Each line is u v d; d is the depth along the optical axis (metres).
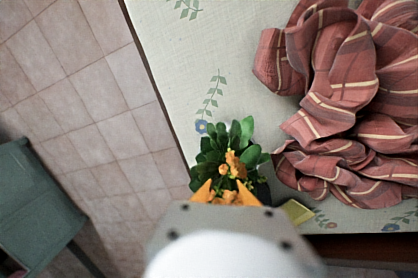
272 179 0.488
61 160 1.429
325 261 0.530
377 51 0.264
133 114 1.073
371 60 0.248
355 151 0.315
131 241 1.765
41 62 1.051
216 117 0.441
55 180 1.576
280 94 0.352
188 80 0.417
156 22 0.381
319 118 0.313
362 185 0.340
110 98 1.057
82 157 1.355
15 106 1.266
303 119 0.349
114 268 2.147
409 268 0.458
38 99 1.188
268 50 0.303
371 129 0.304
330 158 0.340
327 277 1.354
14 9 0.939
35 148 1.433
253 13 0.333
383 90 0.298
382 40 0.253
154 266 0.069
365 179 0.358
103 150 1.270
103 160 1.318
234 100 0.413
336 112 0.292
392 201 0.348
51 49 0.997
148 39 0.402
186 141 0.497
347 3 0.274
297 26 0.291
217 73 0.394
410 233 0.505
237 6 0.336
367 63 0.249
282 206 0.497
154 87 0.535
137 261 1.930
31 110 1.249
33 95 1.182
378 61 0.279
